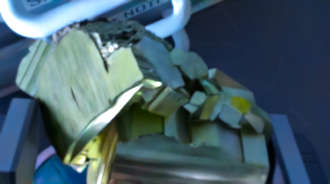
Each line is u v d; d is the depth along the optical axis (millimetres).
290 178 165
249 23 457
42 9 369
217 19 458
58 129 179
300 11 458
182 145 166
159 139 165
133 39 173
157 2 393
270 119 179
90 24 186
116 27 182
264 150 176
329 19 456
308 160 179
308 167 176
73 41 183
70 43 184
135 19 450
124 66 163
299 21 456
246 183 172
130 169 165
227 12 459
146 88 162
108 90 166
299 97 448
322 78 449
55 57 188
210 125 172
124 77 162
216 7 460
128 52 163
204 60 453
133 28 179
